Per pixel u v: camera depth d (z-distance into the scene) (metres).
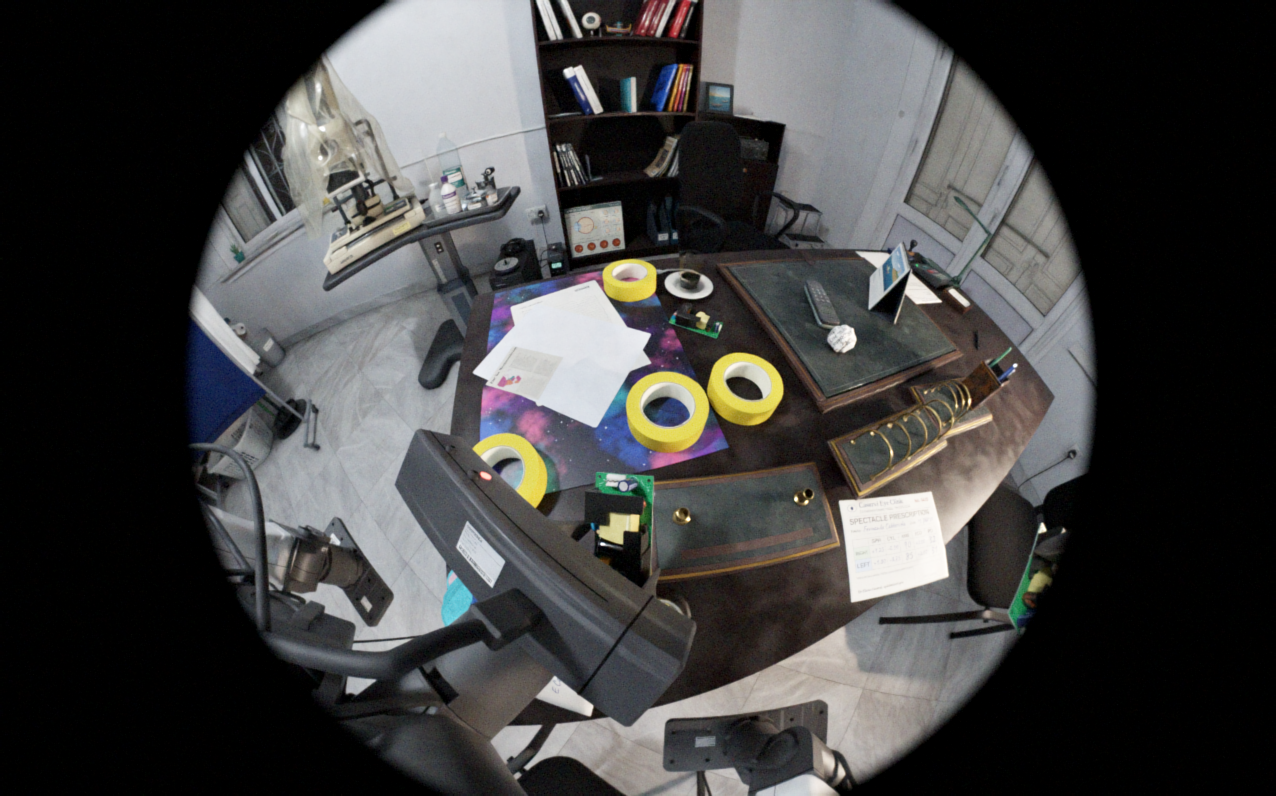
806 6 0.897
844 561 0.311
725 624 0.280
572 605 0.063
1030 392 0.459
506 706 0.077
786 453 0.415
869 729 0.460
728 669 0.246
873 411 0.453
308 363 1.607
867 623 0.728
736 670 0.244
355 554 0.286
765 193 1.298
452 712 0.062
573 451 0.422
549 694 0.227
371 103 0.902
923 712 0.428
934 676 0.510
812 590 0.294
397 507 1.026
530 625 0.059
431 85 0.992
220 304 1.097
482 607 0.054
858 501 0.359
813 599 0.286
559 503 0.378
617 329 0.572
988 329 0.626
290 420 1.211
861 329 0.565
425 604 0.798
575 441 0.432
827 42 1.108
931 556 0.288
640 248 2.079
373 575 0.280
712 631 0.276
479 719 0.066
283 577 0.149
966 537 0.835
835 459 0.376
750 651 0.257
